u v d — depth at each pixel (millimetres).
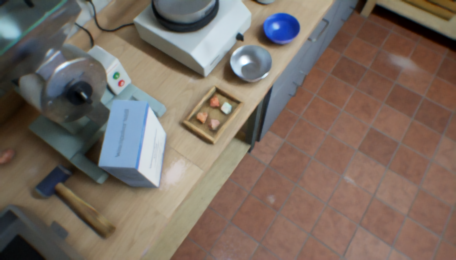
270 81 998
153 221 822
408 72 2062
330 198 1727
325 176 1778
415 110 1946
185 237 1651
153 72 1017
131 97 932
